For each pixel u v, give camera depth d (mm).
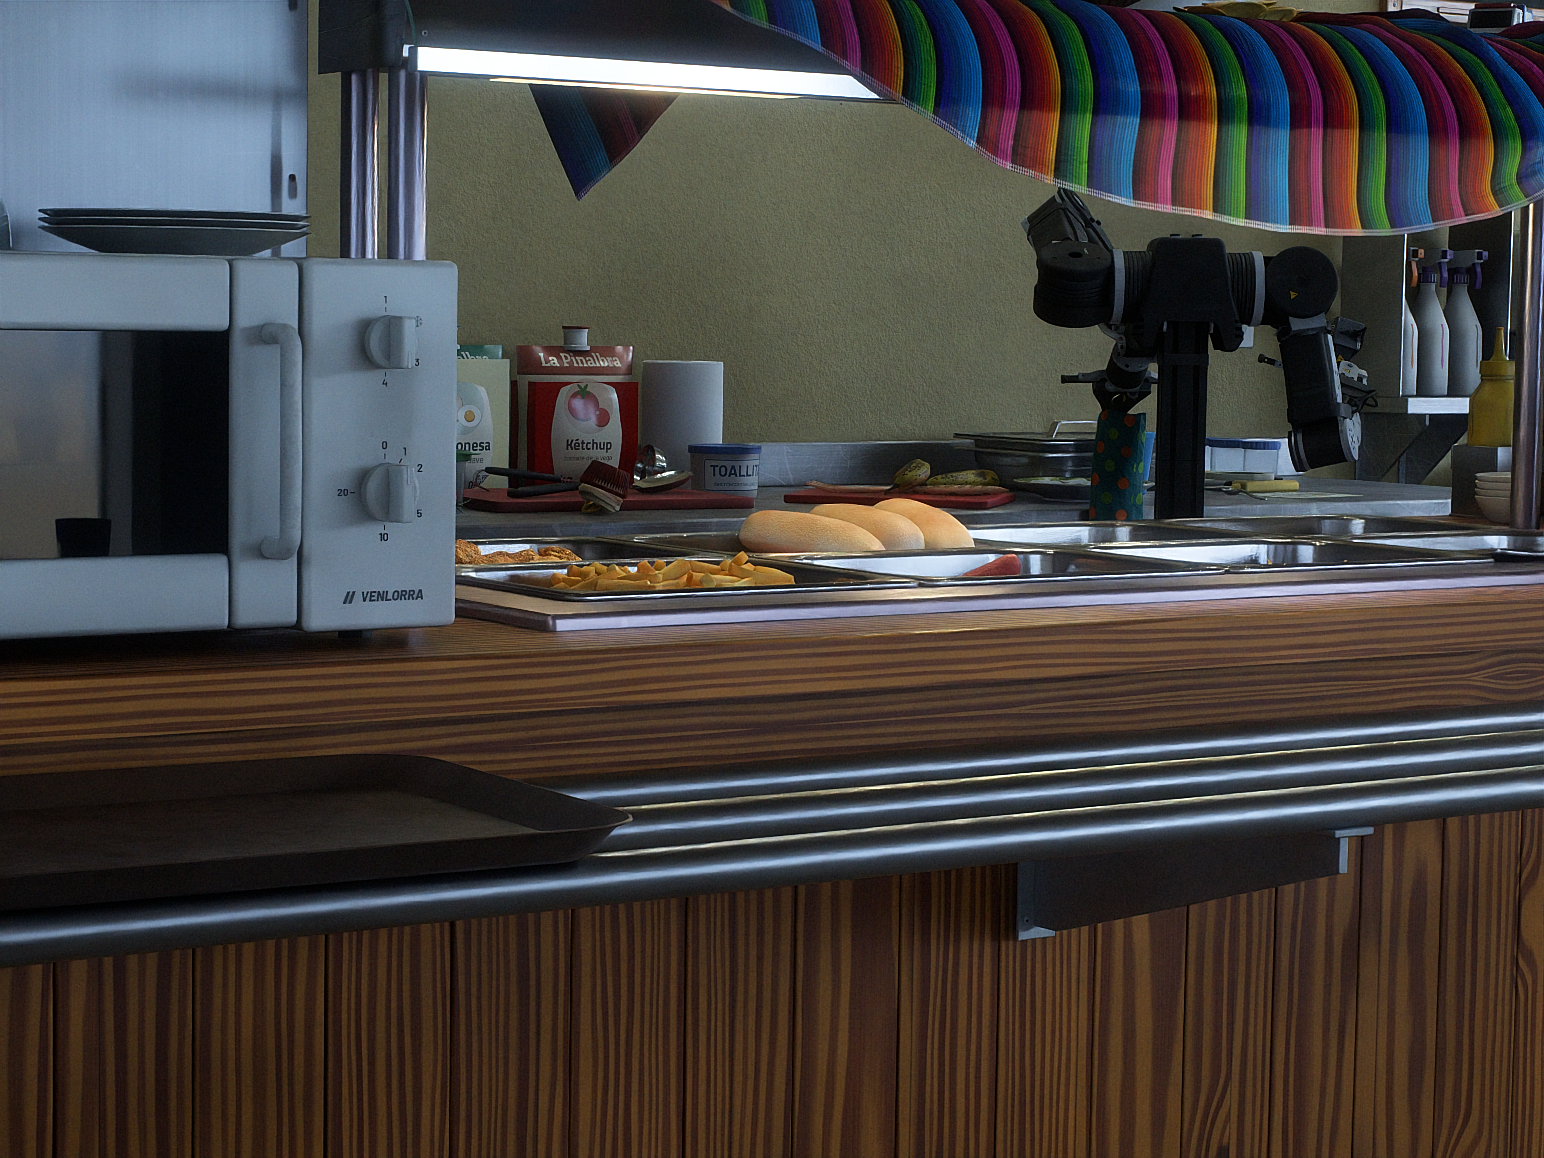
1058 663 2426
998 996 2459
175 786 1990
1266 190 2805
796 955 2349
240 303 2100
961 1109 2445
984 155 2629
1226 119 2773
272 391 2117
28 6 2427
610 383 4851
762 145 5135
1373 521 3514
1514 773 2257
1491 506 3720
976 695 2408
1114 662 2457
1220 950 2581
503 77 2393
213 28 2511
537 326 4931
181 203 2507
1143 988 2539
